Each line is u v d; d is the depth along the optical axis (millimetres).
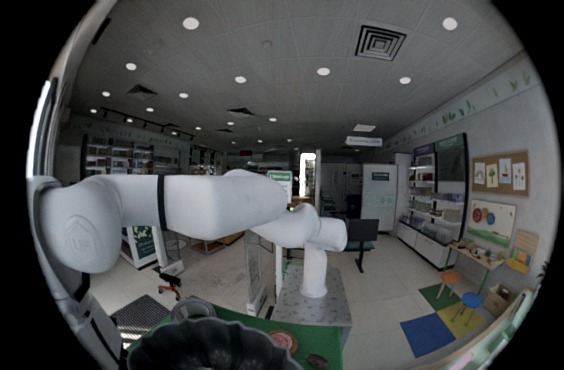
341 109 3108
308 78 2072
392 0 545
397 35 937
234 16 884
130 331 420
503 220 705
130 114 2311
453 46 685
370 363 579
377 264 2215
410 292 1351
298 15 939
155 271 1490
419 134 2892
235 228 189
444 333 533
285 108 3217
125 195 130
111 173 2439
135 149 3100
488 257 766
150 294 1042
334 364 162
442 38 681
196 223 162
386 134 4473
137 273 1274
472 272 1046
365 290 1603
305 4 801
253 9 835
